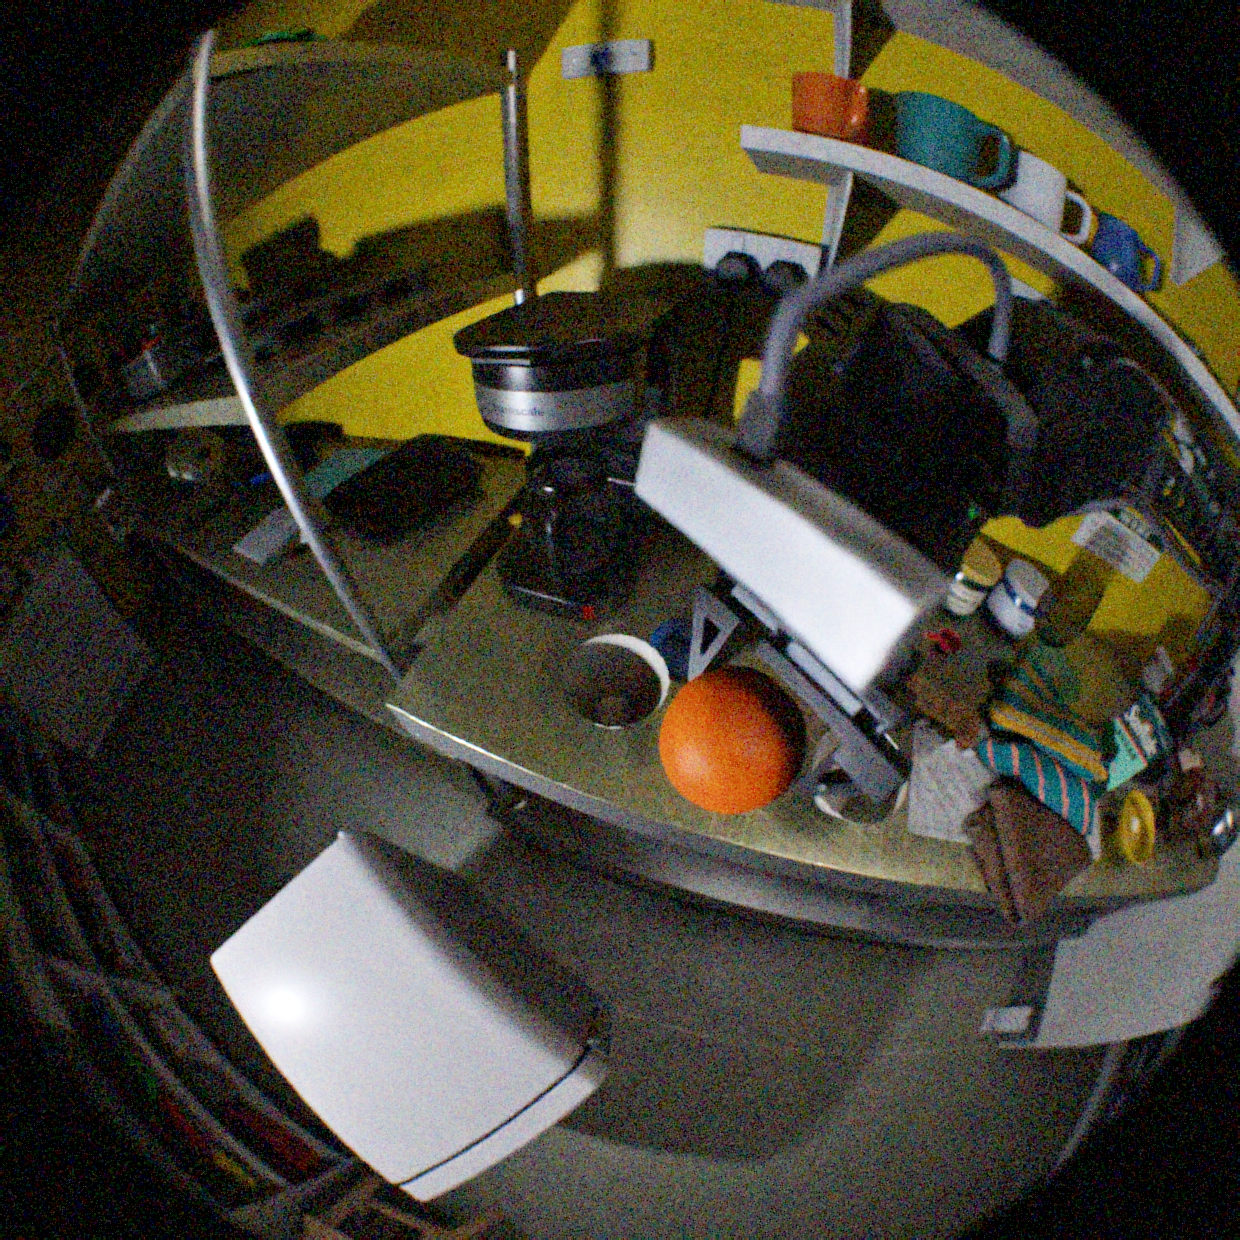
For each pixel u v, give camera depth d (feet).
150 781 3.779
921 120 0.458
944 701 1.500
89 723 3.609
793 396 0.472
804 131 0.696
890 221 1.047
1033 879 0.925
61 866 1.929
